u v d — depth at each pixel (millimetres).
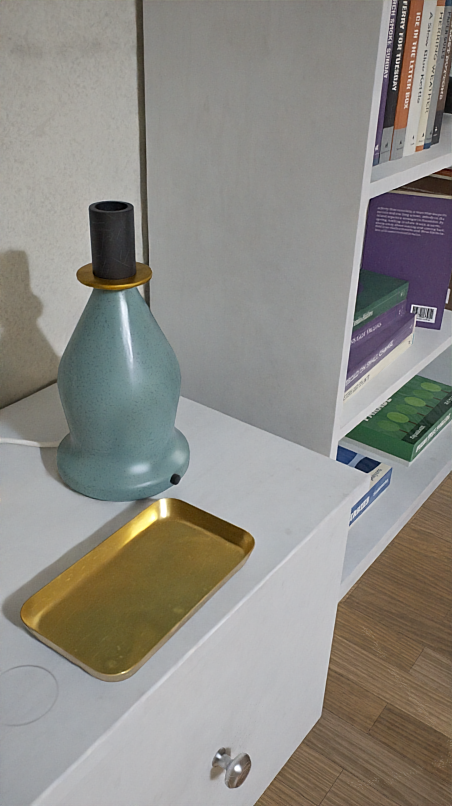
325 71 726
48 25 753
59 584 592
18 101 755
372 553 1210
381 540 1228
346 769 956
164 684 535
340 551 797
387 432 1411
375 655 1121
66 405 682
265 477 751
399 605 1213
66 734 490
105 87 841
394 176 819
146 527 669
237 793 786
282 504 713
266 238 848
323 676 903
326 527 703
